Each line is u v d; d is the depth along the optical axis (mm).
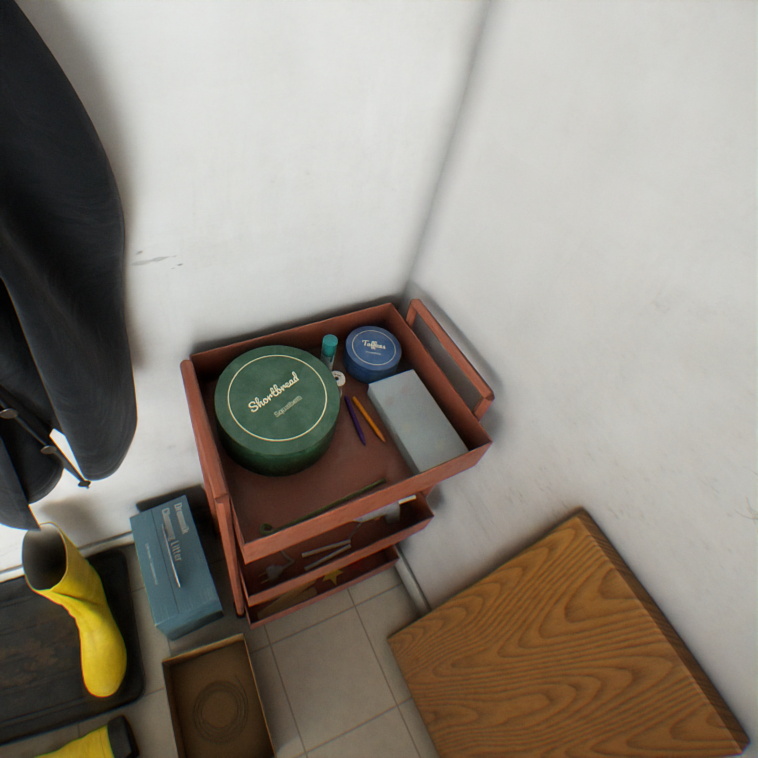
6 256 368
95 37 400
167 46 429
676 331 400
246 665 968
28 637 966
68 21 383
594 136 442
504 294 614
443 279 740
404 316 883
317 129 557
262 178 574
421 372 775
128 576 1071
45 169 389
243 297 705
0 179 380
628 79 394
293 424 635
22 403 500
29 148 371
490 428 698
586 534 515
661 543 443
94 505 962
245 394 668
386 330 820
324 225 670
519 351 608
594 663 505
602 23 404
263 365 709
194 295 662
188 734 859
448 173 673
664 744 408
